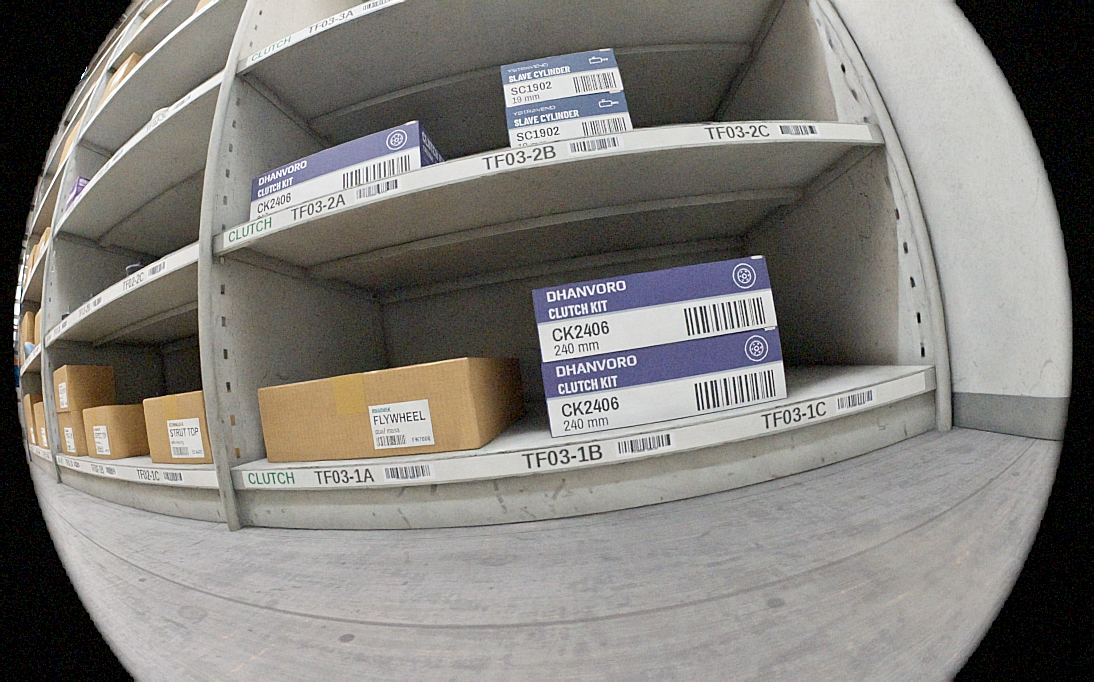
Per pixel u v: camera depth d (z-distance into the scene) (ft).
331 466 1.591
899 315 1.633
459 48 2.265
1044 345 0.685
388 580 1.120
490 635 0.811
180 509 1.686
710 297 1.616
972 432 1.152
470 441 1.621
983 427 1.103
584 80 1.659
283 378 2.210
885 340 1.772
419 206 1.988
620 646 0.712
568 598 0.941
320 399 1.714
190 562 1.133
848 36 1.409
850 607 0.603
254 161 2.049
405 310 3.716
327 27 1.720
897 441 1.412
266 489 1.615
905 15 0.964
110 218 2.645
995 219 0.918
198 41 2.257
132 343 3.407
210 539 1.415
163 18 2.288
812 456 1.450
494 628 0.839
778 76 2.219
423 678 0.657
